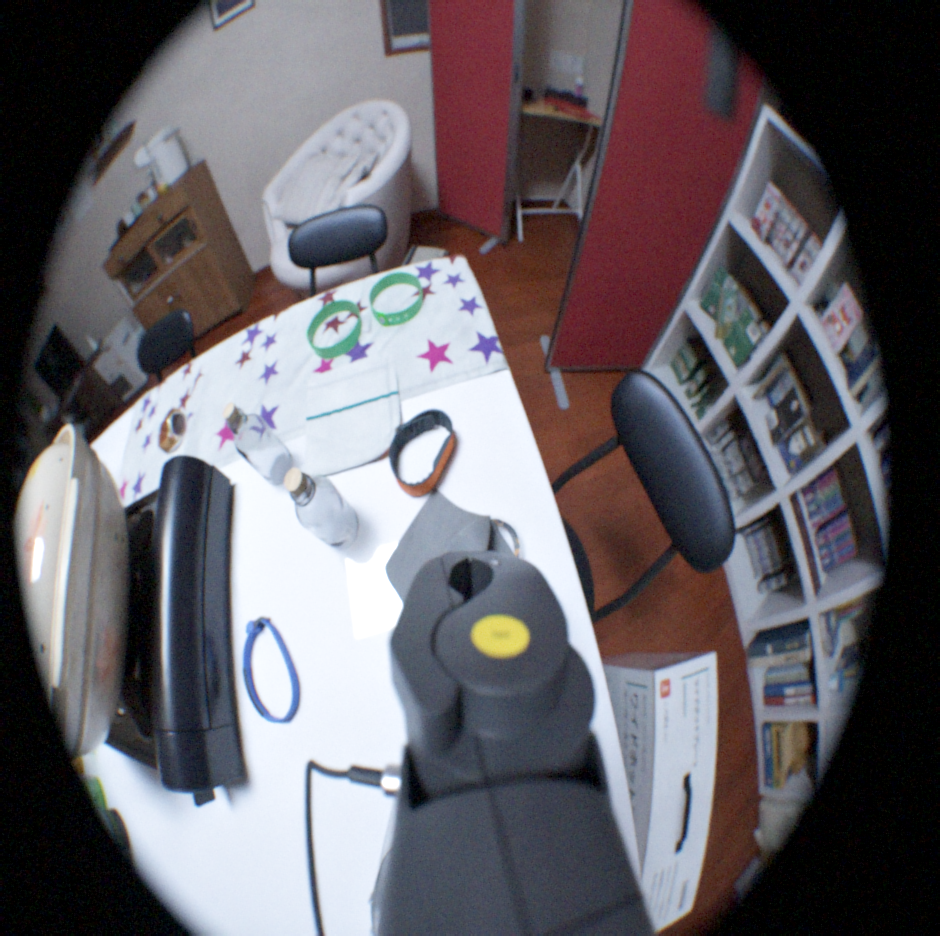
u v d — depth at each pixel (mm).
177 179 768
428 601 101
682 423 338
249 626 226
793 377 538
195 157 833
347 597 252
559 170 1670
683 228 644
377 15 720
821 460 392
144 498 237
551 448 1096
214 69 555
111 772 124
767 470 762
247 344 384
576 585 251
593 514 995
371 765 198
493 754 57
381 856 160
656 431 367
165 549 184
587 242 739
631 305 926
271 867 145
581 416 1148
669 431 352
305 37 686
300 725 208
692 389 1100
